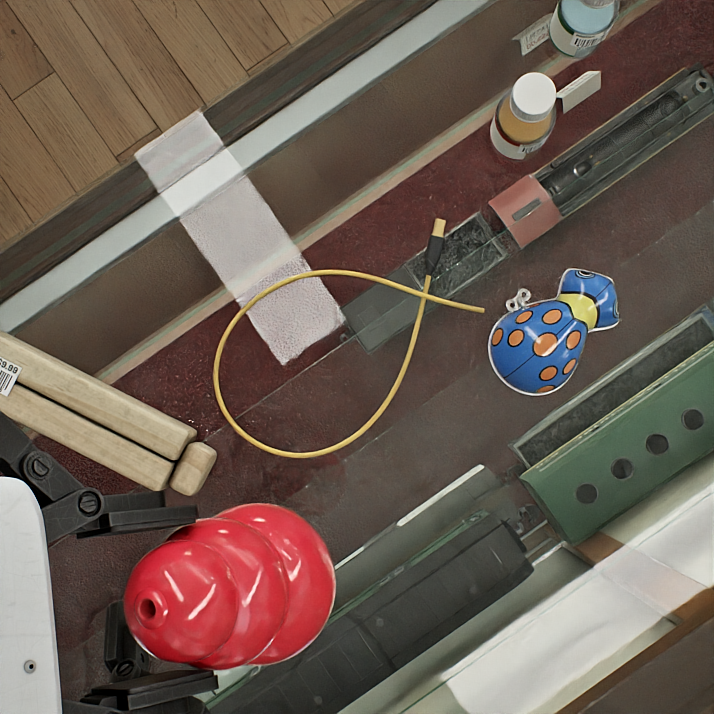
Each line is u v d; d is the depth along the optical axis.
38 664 0.340
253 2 1.707
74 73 1.703
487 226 1.312
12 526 0.345
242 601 0.393
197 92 1.702
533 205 1.291
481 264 1.298
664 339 1.096
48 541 0.367
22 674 0.336
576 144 1.333
